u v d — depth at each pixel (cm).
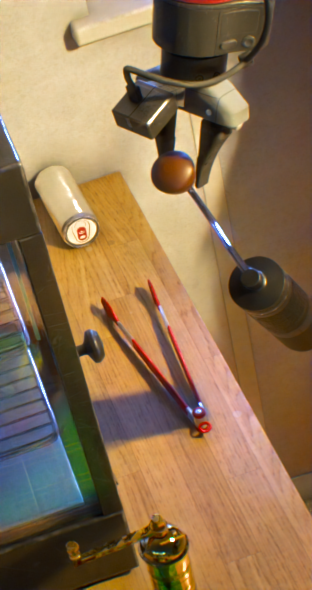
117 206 186.5
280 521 137.2
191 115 190.3
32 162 189.4
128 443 150.9
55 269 178.9
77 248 181.3
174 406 153.6
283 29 185.2
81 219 178.1
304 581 130.8
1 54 177.7
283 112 193.9
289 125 195.6
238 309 215.7
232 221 204.4
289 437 238.2
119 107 114.0
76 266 178.3
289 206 205.1
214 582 133.3
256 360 224.2
